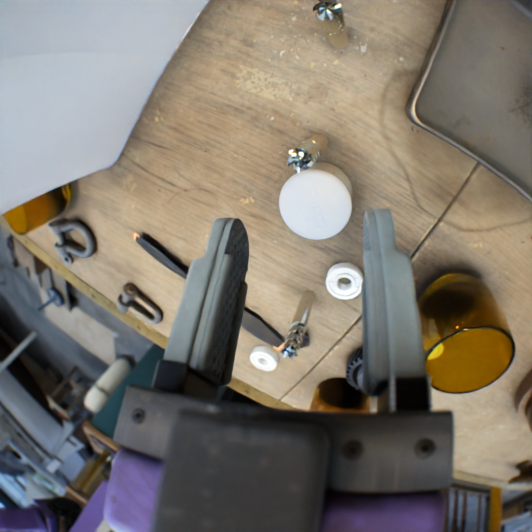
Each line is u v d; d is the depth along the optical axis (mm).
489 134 161
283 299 309
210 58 207
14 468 3904
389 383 73
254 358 364
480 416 301
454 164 187
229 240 123
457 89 156
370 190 222
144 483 62
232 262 118
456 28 131
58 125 167
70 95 155
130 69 185
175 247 324
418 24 144
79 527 383
